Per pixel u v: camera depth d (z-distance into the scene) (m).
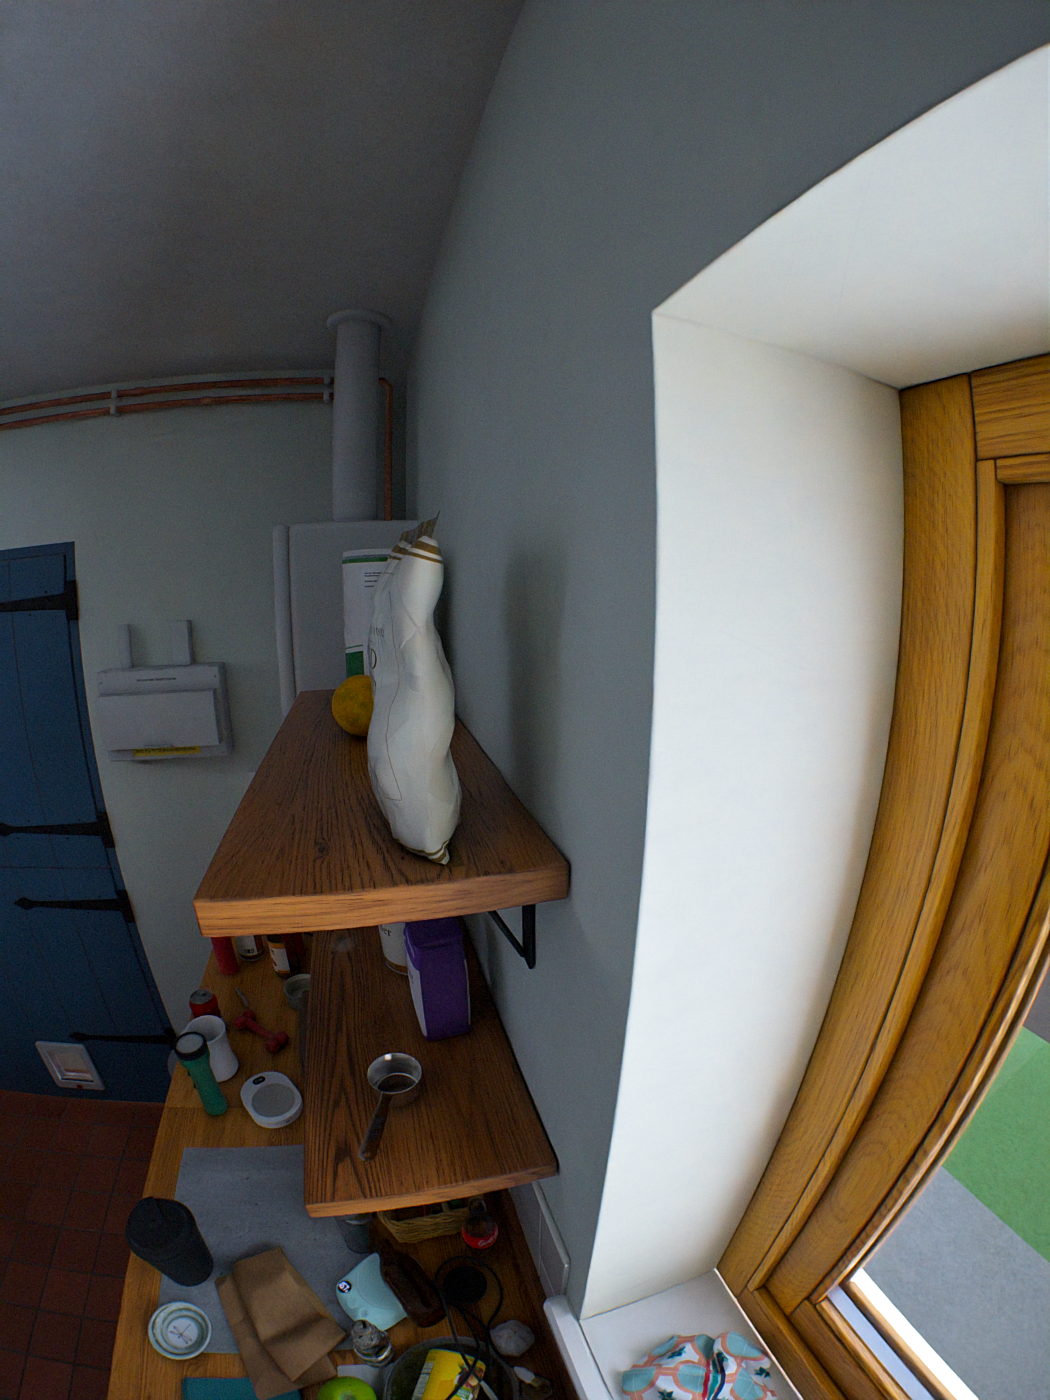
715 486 0.232
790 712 0.265
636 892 0.261
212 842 1.451
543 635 0.382
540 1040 0.447
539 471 0.369
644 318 0.215
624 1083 0.283
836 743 0.280
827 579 0.259
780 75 0.105
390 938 0.678
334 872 0.328
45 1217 0.885
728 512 0.236
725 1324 0.335
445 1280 0.517
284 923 0.299
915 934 0.265
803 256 0.150
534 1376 0.357
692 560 0.234
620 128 0.203
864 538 0.264
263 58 0.334
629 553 0.252
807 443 0.243
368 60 0.368
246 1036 1.012
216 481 1.301
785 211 0.126
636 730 0.257
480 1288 0.507
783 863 0.284
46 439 1.123
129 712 1.231
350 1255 0.555
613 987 0.290
